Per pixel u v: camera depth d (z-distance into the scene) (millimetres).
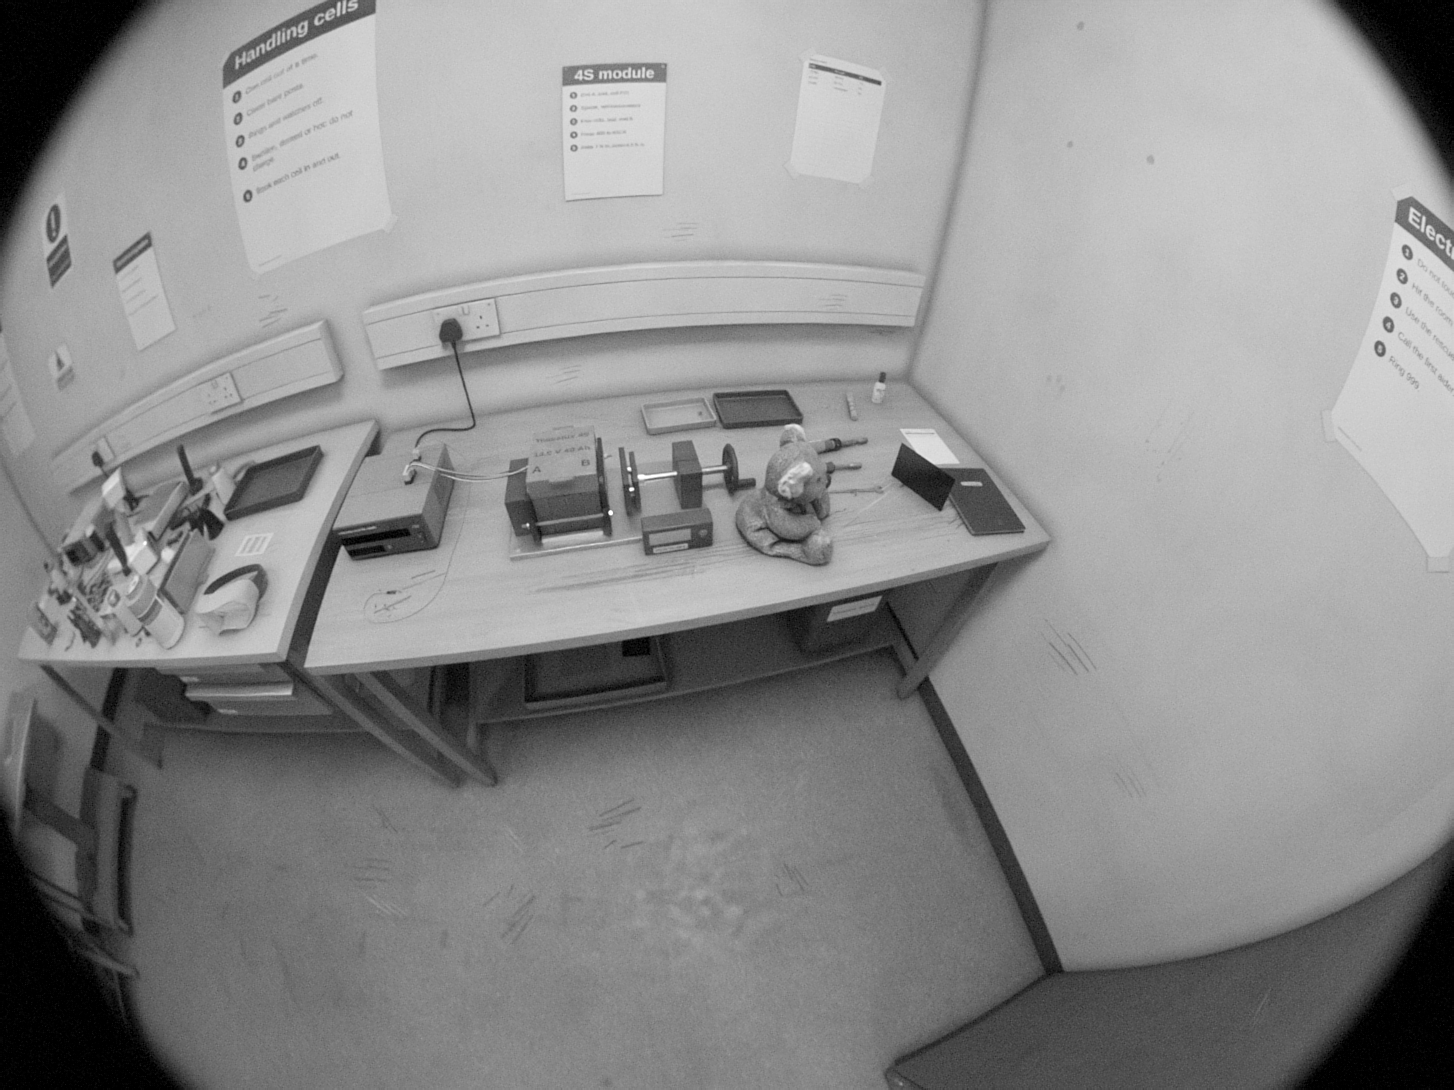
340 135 518
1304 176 194
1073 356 792
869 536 879
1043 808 956
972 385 1119
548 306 927
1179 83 316
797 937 975
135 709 859
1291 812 310
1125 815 697
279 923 646
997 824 1130
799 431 779
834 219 992
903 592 1602
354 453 882
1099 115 512
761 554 828
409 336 856
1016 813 1057
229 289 594
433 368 972
